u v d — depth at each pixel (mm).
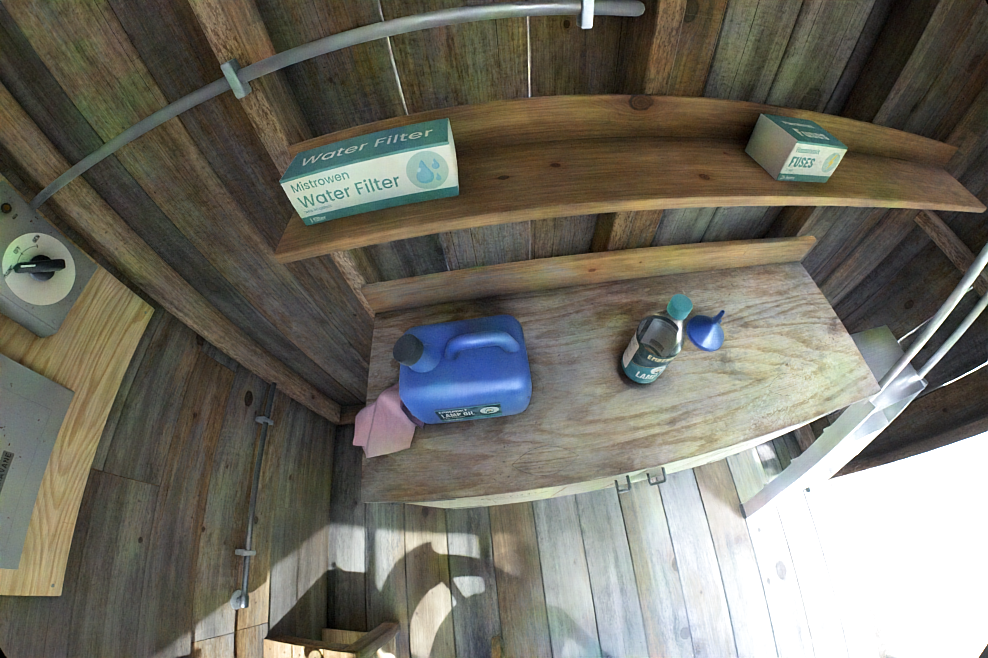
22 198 259
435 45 394
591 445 548
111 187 436
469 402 494
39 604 208
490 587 1092
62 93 264
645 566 1069
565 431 568
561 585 1073
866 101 386
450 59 415
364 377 1290
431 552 1184
